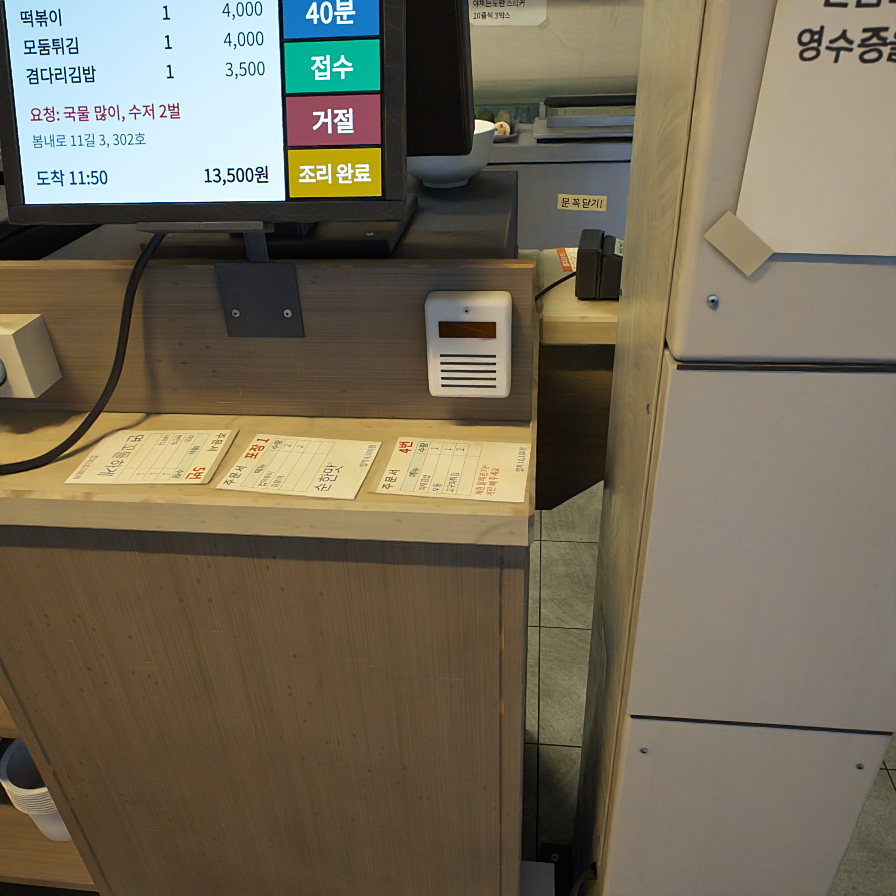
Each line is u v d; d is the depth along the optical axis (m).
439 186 0.848
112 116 0.457
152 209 0.464
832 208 0.385
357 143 0.441
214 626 0.603
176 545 0.563
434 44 0.597
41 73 0.457
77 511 0.541
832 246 0.395
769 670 0.556
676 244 0.431
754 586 0.518
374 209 0.447
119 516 0.539
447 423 0.599
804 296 0.412
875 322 0.415
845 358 0.428
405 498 0.514
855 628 0.527
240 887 0.807
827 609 0.521
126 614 0.608
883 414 0.442
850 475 0.466
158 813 0.752
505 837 0.705
